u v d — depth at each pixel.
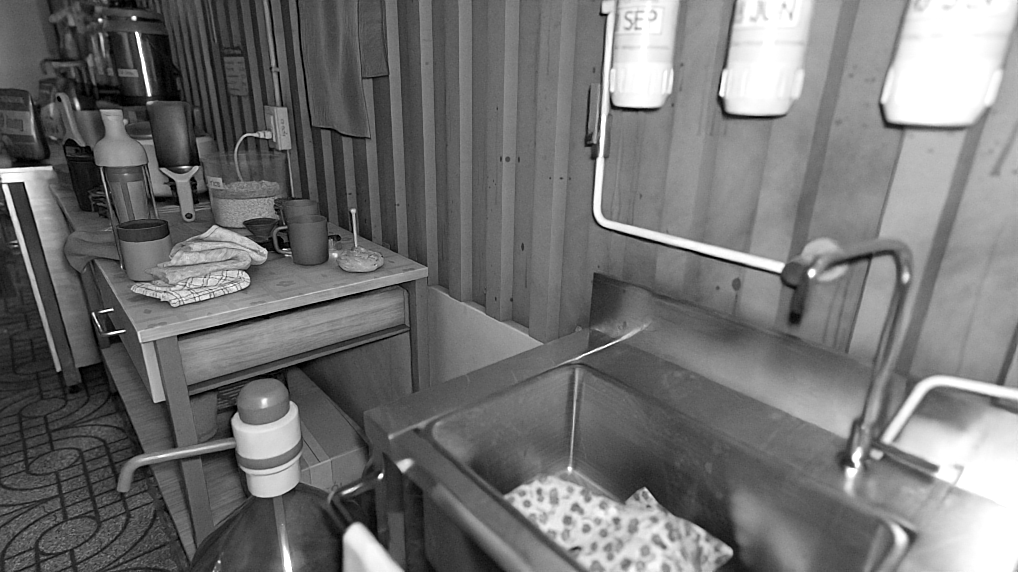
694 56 0.675
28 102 1.958
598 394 0.737
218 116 2.230
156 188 1.668
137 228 1.092
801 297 0.439
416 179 1.201
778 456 0.581
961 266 0.543
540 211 0.932
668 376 0.732
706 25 0.657
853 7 0.560
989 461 0.523
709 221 0.729
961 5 0.399
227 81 1.988
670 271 0.764
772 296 0.664
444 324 1.240
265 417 0.789
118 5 2.208
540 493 0.634
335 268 1.169
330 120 1.237
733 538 0.625
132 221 1.083
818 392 0.626
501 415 0.687
